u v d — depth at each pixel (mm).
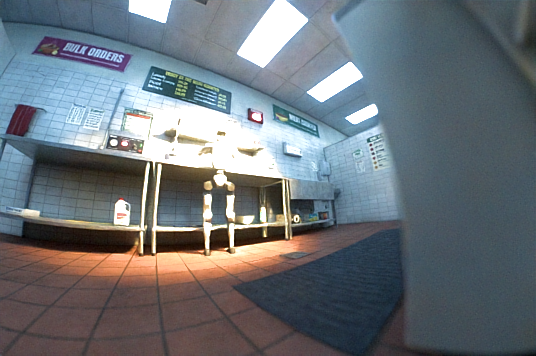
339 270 807
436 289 148
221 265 1062
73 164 1234
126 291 512
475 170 138
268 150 3264
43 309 199
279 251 1486
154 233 1252
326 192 3003
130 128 1827
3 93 674
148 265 923
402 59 221
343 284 625
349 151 3928
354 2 299
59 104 1247
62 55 1258
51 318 189
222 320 421
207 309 482
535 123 76
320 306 476
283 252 1432
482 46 119
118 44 1845
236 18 1971
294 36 2326
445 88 170
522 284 65
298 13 1941
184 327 362
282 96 3794
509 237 94
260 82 3320
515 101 95
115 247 1317
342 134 5714
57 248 817
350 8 309
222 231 2288
